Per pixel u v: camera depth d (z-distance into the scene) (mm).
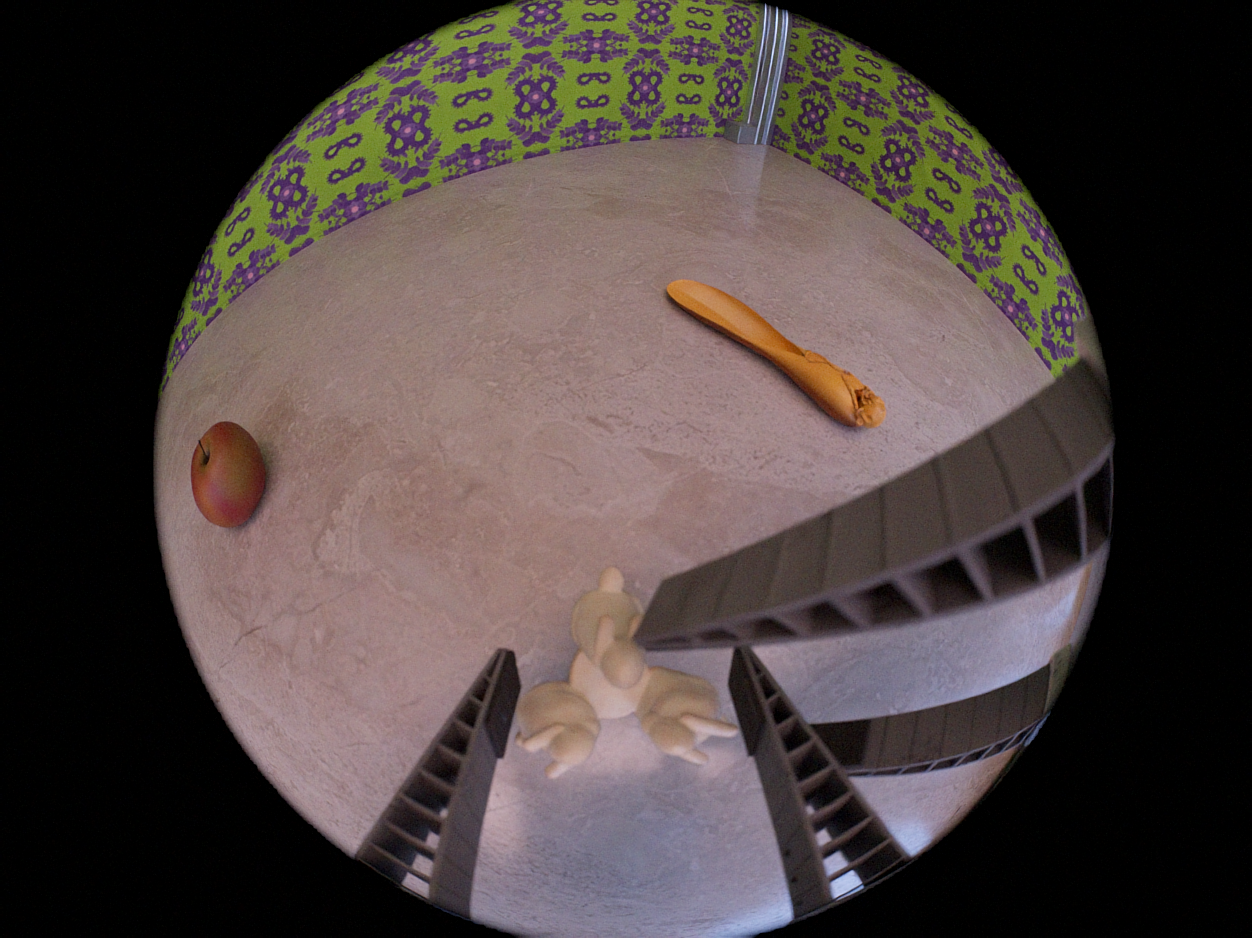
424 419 226
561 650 171
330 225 346
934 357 293
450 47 227
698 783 144
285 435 214
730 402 245
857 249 372
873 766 83
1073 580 191
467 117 343
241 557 169
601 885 113
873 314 310
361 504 196
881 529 54
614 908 104
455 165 393
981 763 129
